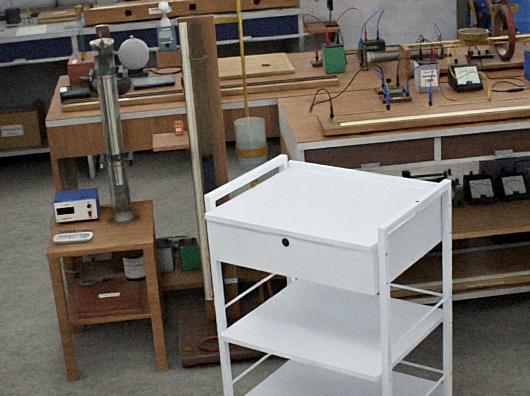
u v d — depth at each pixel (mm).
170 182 5448
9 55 5266
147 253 3490
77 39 5278
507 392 3362
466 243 4135
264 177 5422
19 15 5561
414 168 5397
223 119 3815
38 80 5960
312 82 3890
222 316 3011
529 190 3862
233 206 2909
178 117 3794
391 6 6040
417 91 3761
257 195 2975
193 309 3965
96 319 3570
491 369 3504
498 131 3385
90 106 3829
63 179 3930
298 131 3410
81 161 5873
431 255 4022
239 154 3506
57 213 3653
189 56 3527
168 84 4091
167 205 5143
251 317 3092
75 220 3670
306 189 2993
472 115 3352
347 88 3858
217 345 3692
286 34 5388
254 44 6029
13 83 5949
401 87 3771
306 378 3230
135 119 3779
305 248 2718
